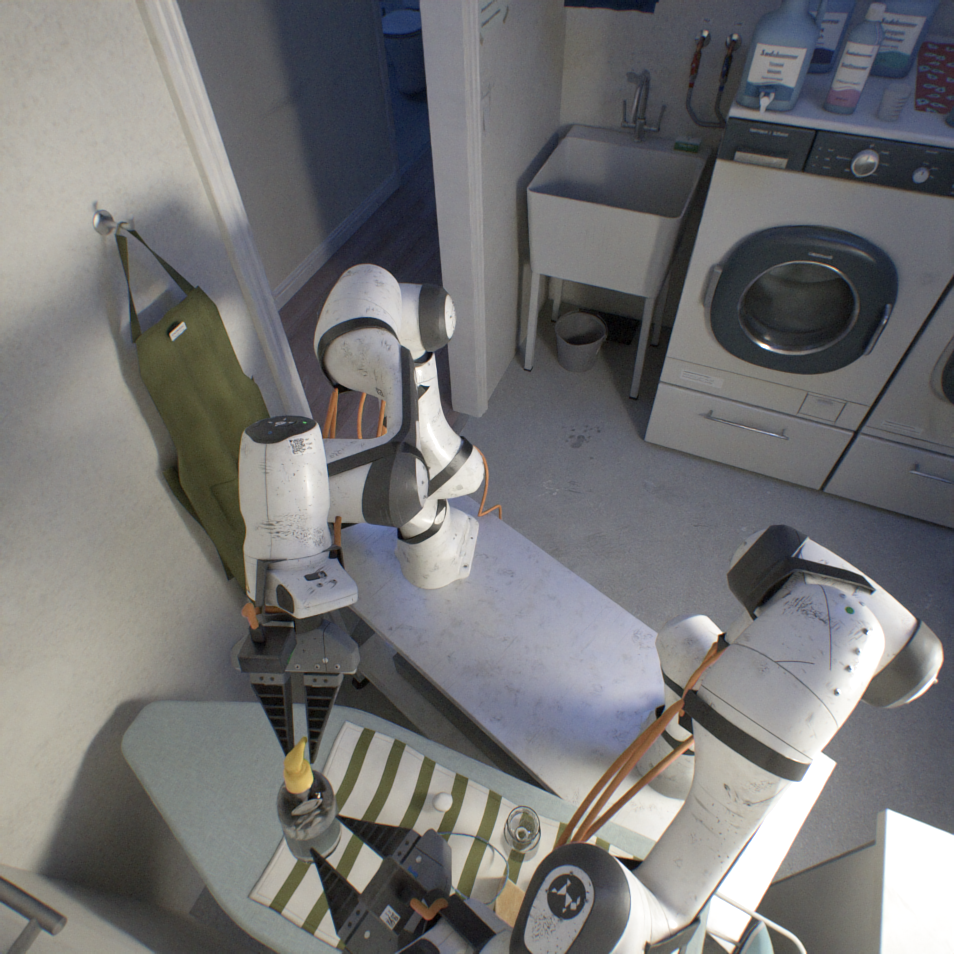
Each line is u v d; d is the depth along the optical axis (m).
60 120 0.826
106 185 0.911
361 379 0.845
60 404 0.946
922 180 1.623
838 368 2.065
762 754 0.548
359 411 1.110
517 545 1.545
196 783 1.136
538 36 2.208
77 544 1.049
